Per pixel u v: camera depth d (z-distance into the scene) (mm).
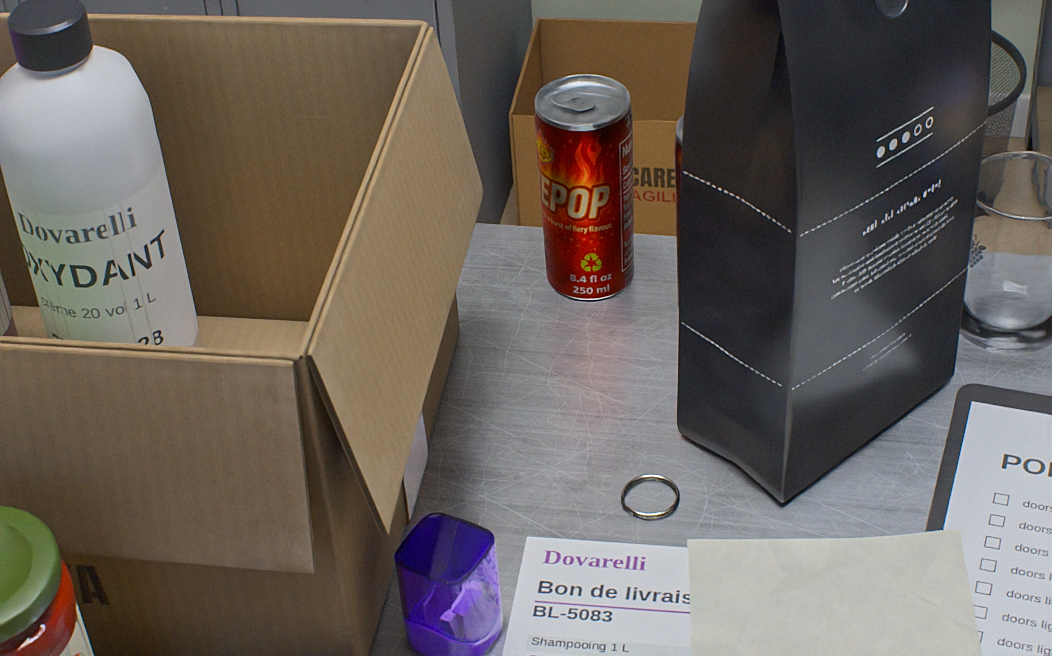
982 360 997
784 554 893
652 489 935
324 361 731
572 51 2639
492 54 2464
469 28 2314
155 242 928
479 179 963
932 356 950
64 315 938
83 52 870
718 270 868
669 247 1091
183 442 742
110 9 2306
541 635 863
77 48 865
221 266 1033
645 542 907
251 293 1042
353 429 753
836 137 798
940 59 828
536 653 855
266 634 830
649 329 1033
